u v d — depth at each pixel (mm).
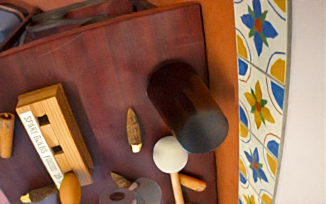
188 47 423
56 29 873
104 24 377
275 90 270
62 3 1051
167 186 557
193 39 418
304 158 254
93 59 392
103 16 614
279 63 249
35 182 468
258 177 369
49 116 367
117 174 501
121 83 422
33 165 450
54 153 403
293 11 210
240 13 293
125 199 130
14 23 843
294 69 235
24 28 751
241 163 422
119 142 473
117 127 458
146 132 478
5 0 976
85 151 454
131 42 396
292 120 260
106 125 451
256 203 399
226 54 373
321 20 182
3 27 805
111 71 409
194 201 605
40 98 360
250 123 352
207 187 593
